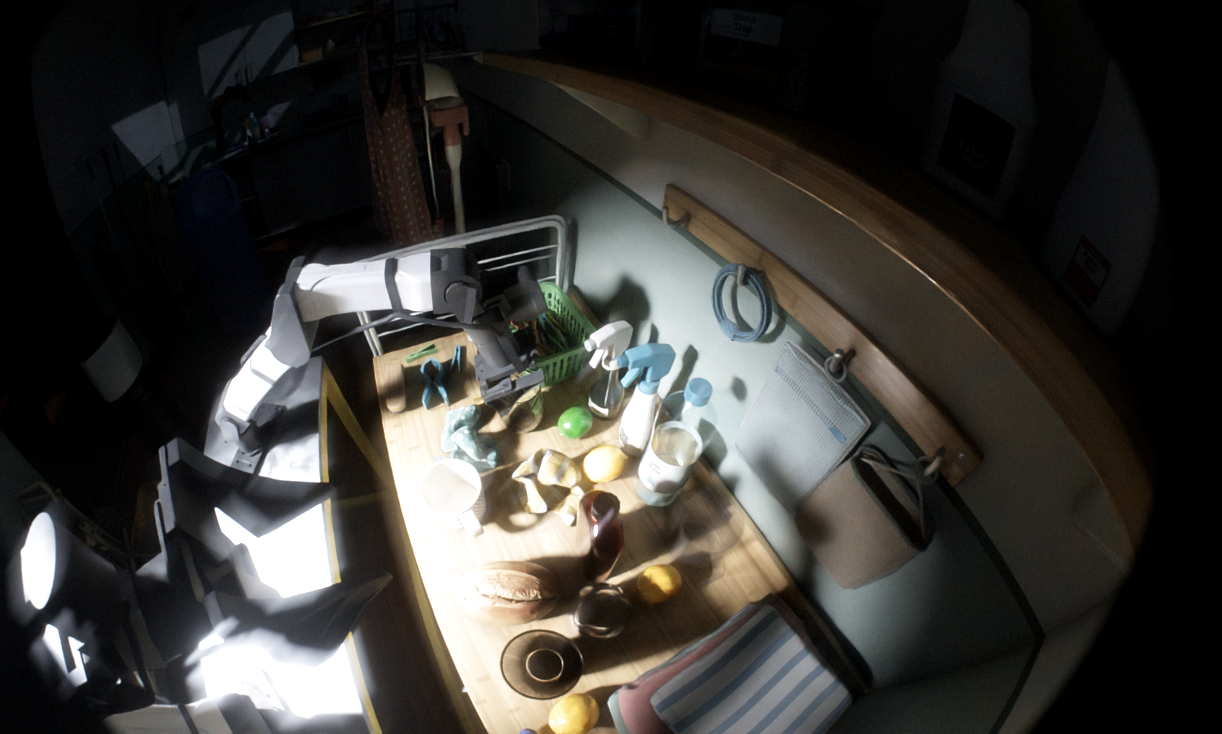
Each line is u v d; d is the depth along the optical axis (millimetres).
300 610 129
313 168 2628
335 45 2451
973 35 85
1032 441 155
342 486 1400
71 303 1033
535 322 893
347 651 378
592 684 403
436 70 571
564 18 400
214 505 159
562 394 800
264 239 2794
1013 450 174
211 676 251
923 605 251
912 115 211
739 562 541
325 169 2689
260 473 565
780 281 407
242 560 159
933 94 184
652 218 619
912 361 279
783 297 408
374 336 813
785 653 341
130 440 1270
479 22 1106
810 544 368
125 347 717
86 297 1014
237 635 85
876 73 224
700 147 470
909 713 172
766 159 161
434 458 648
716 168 458
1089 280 60
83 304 1011
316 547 488
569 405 781
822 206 337
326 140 2546
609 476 624
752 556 545
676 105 202
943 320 241
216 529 146
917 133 214
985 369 204
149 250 1769
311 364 777
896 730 160
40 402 1096
